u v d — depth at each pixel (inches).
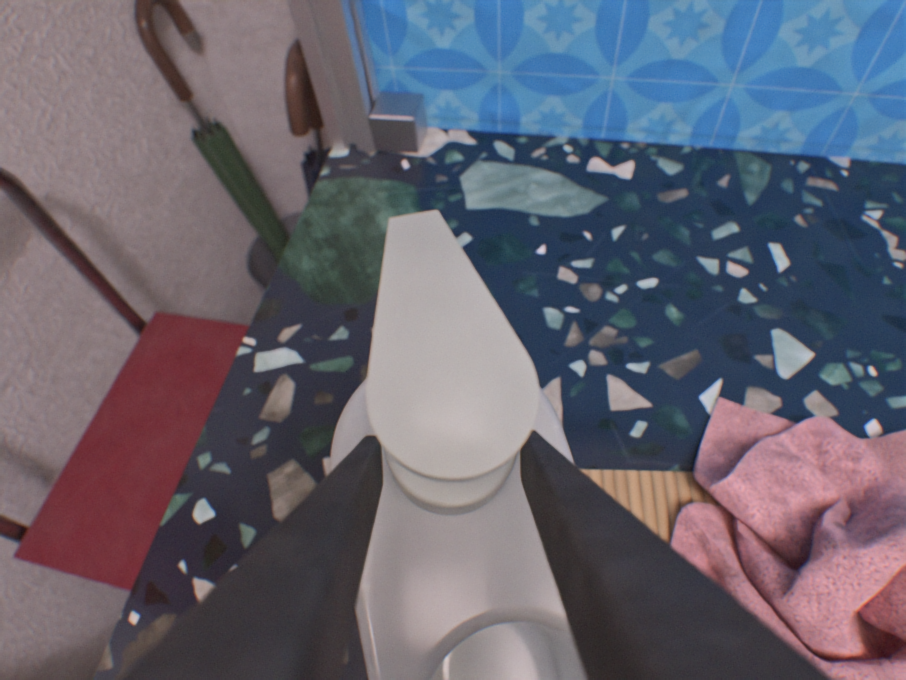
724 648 2.07
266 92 37.08
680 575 2.59
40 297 26.69
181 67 33.84
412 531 5.62
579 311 15.23
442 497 4.92
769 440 11.79
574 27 16.11
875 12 14.15
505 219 17.28
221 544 12.48
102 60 28.12
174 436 23.99
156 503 22.40
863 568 8.57
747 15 14.90
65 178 27.09
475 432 3.82
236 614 2.37
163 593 11.98
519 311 15.37
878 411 13.05
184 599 11.88
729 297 15.13
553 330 14.96
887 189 16.91
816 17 14.57
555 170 18.33
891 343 14.01
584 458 12.98
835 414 13.10
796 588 8.99
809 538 10.59
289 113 24.56
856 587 8.62
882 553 8.53
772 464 11.04
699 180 17.64
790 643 2.10
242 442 13.82
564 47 16.66
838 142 17.38
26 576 27.85
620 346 14.54
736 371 13.91
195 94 35.47
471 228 17.18
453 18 16.57
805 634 9.05
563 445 5.98
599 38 16.24
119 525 22.00
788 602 9.05
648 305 15.18
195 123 35.90
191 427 24.17
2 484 25.94
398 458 3.74
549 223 17.07
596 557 2.81
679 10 15.15
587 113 18.34
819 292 15.01
